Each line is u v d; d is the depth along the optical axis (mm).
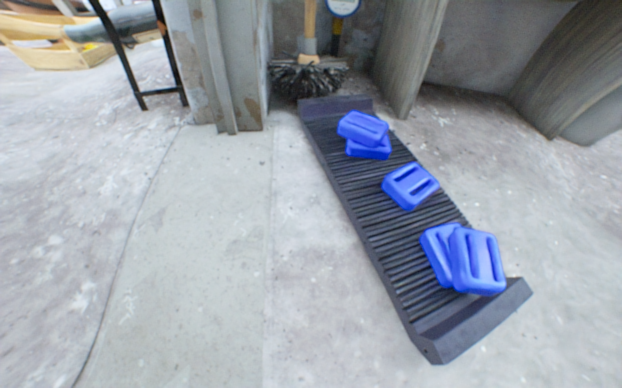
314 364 209
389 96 550
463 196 372
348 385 197
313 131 414
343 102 452
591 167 500
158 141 416
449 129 515
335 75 432
